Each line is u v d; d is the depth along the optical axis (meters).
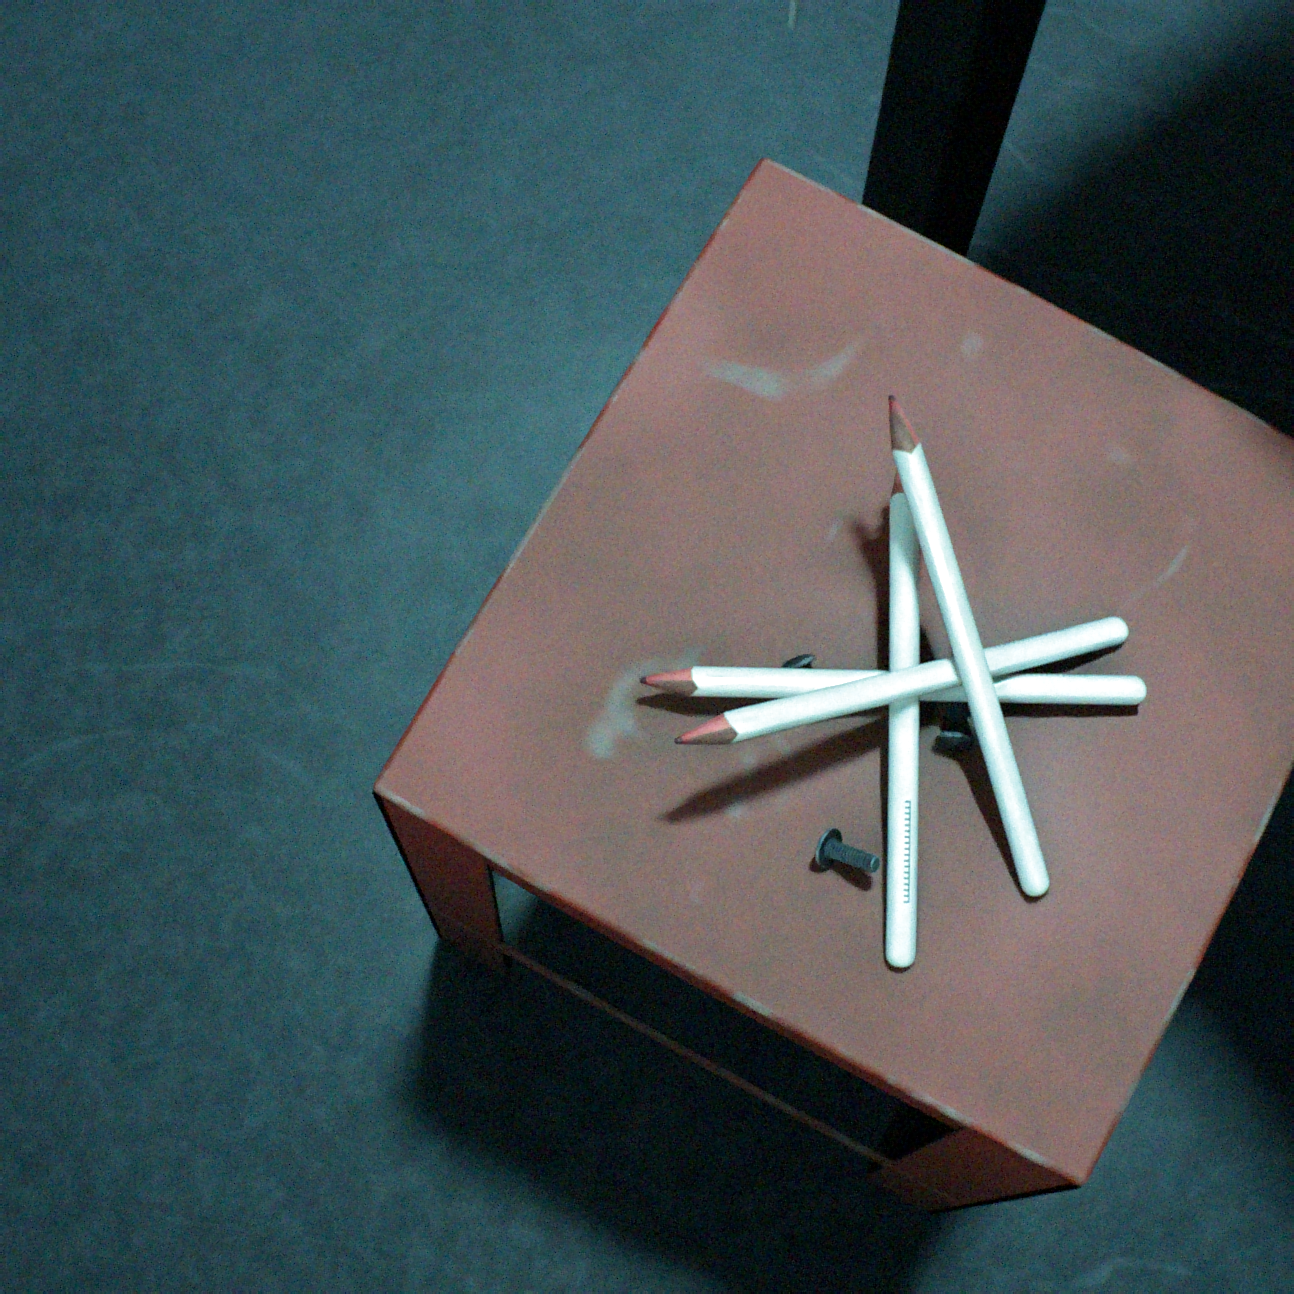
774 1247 1.019
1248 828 0.627
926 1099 0.605
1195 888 0.622
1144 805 0.629
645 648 0.644
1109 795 0.630
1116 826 0.627
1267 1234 1.016
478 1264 1.016
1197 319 1.163
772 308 0.676
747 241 0.683
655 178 1.188
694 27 1.218
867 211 0.687
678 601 0.648
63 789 1.087
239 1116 1.038
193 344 1.160
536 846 0.627
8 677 1.104
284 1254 1.017
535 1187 1.028
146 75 1.213
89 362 1.158
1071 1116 0.602
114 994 1.055
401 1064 1.046
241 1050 1.048
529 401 1.148
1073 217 1.181
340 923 1.067
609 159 1.192
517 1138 1.035
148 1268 1.014
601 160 1.191
